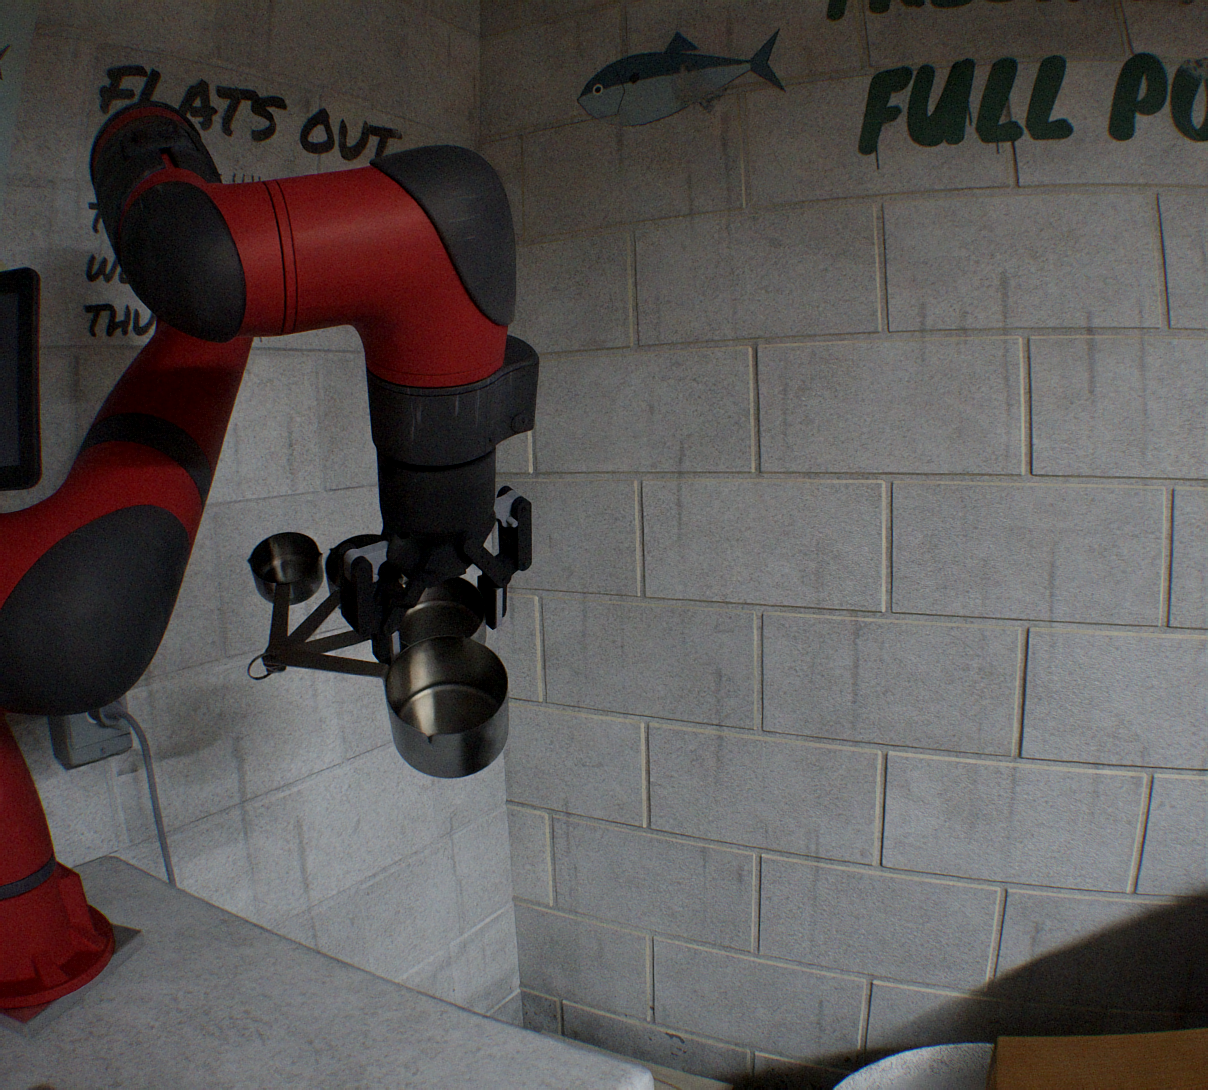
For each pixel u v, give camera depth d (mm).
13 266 916
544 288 1625
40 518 548
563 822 1737
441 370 533
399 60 1451
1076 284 1204
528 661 1730
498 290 524
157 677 1133
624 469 1590
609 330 1573
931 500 1347
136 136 570
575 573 1661
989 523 1308
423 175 482
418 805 1572
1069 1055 415
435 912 1611
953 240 1283
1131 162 1134
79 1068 556
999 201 1241
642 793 1644
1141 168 1128
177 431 653
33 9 854
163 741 1134
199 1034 632
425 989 1583
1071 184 1185
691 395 1515
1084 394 1219
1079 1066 404
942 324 1308
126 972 709
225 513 1220
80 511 560
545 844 1763
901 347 1341
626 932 1697
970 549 1326
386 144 1444
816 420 1419
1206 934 1179
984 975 1369
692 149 1461
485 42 1629
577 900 1744
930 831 1396
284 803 1315
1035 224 1221
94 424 649
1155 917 1223
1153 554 1194
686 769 1595
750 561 1497
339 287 475
